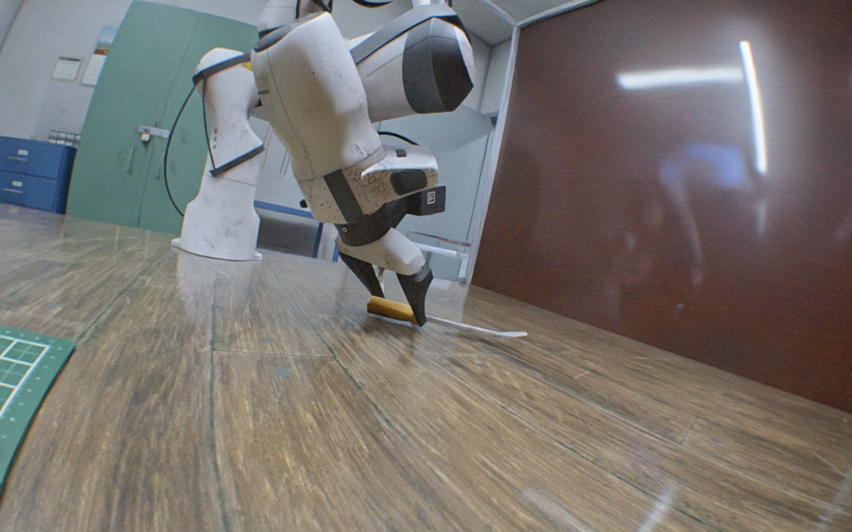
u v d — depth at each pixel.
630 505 0.121
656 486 0.136
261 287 0.420
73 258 0.272
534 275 0.930
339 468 0.131
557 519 0.114
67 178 1.161
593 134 0.809
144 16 1.121
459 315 0.549
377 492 0.121
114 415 0.104
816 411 0.232
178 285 0.321
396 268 0.331
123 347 0.160
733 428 0.210
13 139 0.830
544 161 0.948
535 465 0.159
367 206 0.290
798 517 0.067
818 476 0.094
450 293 0.792
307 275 0.592
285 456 0.128
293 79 0.216
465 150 2.715
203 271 0.415
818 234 0.321
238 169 0.536
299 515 0.096
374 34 0.270
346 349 0.283
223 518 0.082
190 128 1.436
